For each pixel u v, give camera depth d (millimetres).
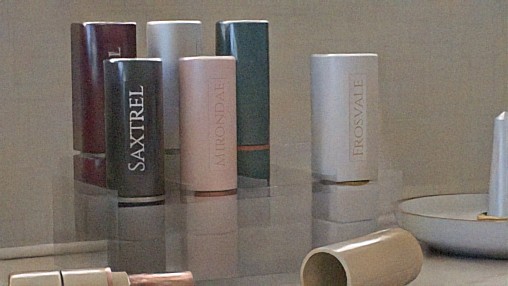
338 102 477
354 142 481
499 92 683
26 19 564
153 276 393
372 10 644
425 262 506
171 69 477
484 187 682
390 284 442
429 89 662
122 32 467
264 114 494
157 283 391
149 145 444
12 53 562
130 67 441
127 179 444
